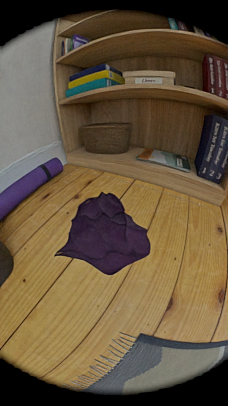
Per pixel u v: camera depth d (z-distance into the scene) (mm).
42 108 451
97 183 571
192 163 555
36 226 376
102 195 481
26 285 212
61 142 677
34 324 129
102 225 373
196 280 219
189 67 226
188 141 548
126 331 148
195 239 316
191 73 252
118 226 344
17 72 163
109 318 175
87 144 650
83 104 629
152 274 255
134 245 319
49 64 268
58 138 661
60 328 141
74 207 449
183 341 95
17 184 429
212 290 182
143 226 373
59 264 277
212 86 169
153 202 457
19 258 272
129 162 540
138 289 229
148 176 537
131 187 537
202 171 415
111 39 134
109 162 599
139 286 234
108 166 619
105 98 534
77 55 244
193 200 457
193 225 359
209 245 290
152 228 365
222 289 171
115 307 197
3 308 126
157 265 272
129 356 88
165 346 96
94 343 120
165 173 481
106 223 372
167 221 382
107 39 133
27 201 490
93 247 310
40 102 416
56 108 530
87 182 583
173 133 568
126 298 213
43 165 544
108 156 606
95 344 118
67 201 478
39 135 529
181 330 124
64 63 299
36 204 470
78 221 377
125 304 202
